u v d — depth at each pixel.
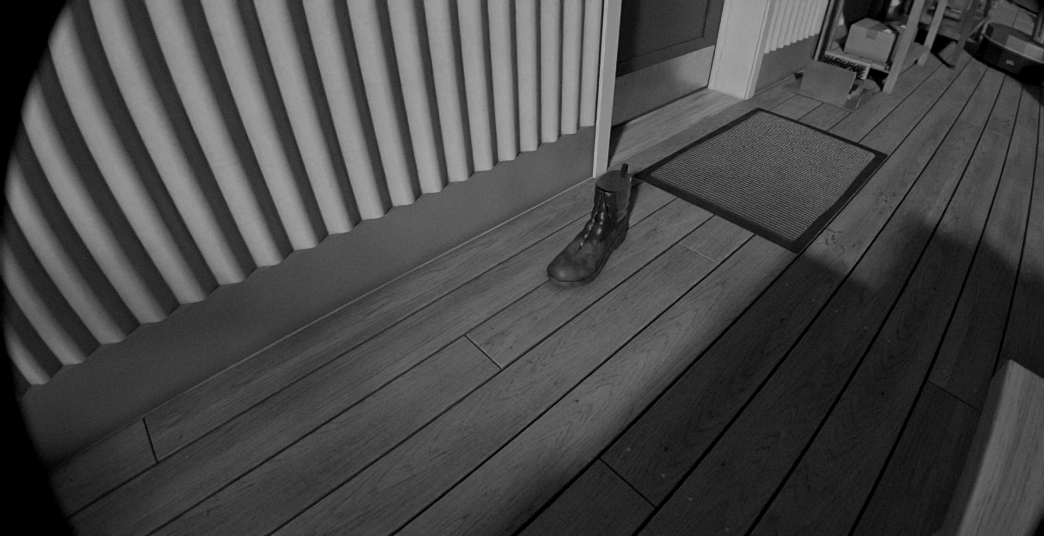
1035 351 0.960
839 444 0.814
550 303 1.084
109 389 0.766
